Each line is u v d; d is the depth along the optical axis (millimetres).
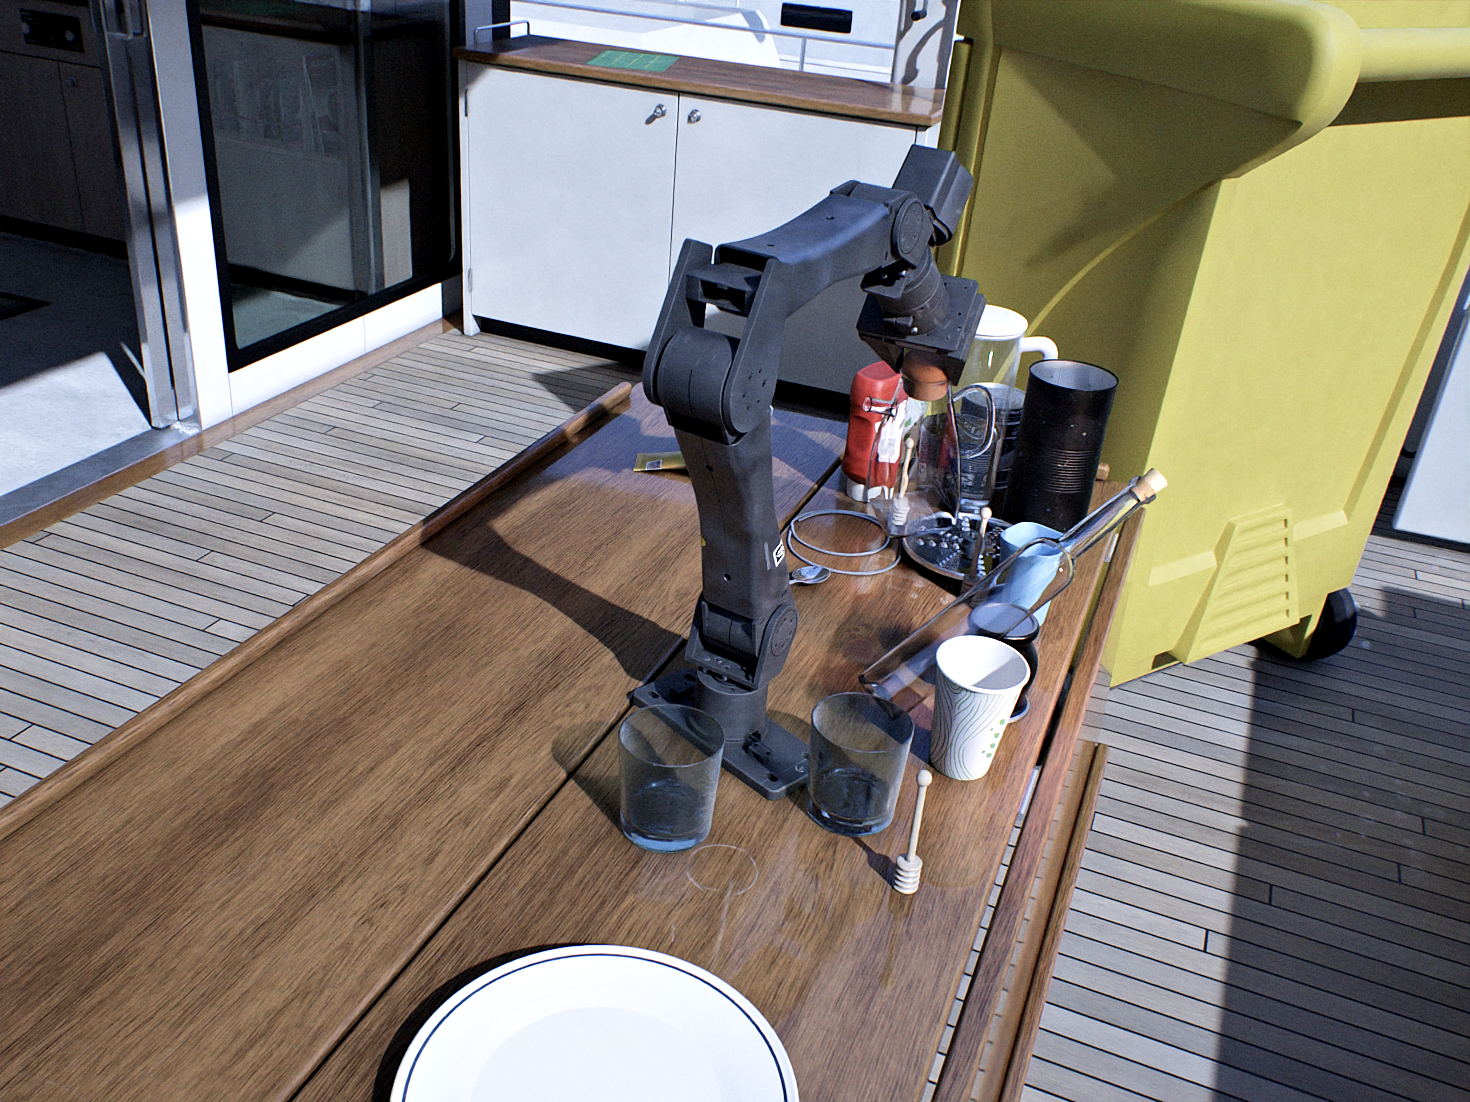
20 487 3082
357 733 1173
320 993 908
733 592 1104
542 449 1711
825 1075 877
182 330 3308
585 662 1294
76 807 1066
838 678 1299
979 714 1118
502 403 3744
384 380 3833
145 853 1023
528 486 1644
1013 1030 1322
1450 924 2118
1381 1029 1912
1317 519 2513
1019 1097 1330
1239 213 1968
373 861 1027
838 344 3743
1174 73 1871
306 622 1321
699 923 991
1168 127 1915
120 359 3828
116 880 995
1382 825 2329
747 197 3666
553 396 3818
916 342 1259
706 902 1011
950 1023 1861
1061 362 1578
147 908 971
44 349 3853
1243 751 2497
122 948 936
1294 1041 1880
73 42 4252
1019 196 2179
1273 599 2484
